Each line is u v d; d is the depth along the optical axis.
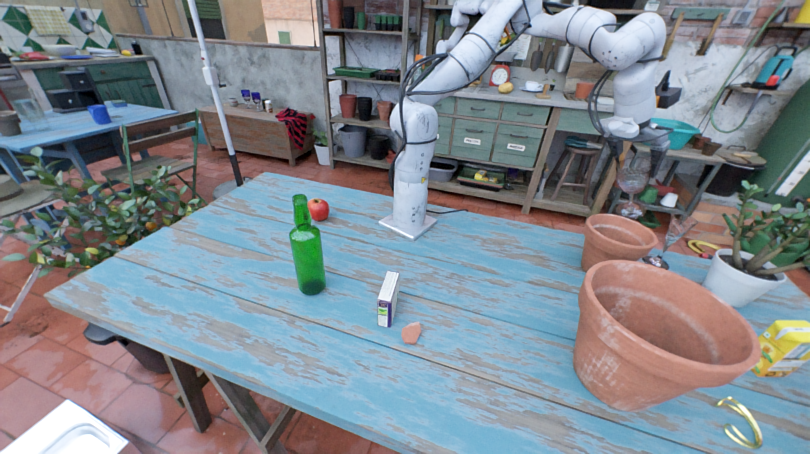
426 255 0.788
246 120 3.038
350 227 0.883
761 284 0.618
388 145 3.202
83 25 3.316
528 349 0.565
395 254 0.786
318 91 3.155
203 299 0.636
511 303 0.660
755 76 2.061
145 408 1.153
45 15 3.024
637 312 0.524
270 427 0.884
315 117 3.032
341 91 3.070
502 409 0.474
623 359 0.409
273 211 0.941
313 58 2.996
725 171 2.052
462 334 0.588
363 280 0.702
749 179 2.120
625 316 0.535
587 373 0.488
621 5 1.962
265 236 0.830
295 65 3.093
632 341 0.381
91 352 1.334
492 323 0.613
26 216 1.850
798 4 1.849
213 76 2.081
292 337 0.567
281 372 0.510
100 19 3.469
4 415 1.114
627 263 0.505
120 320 0.584
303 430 1.111
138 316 0.593
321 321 0.600
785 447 0.444
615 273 0.511
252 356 0.532
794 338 0.487
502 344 0.572
